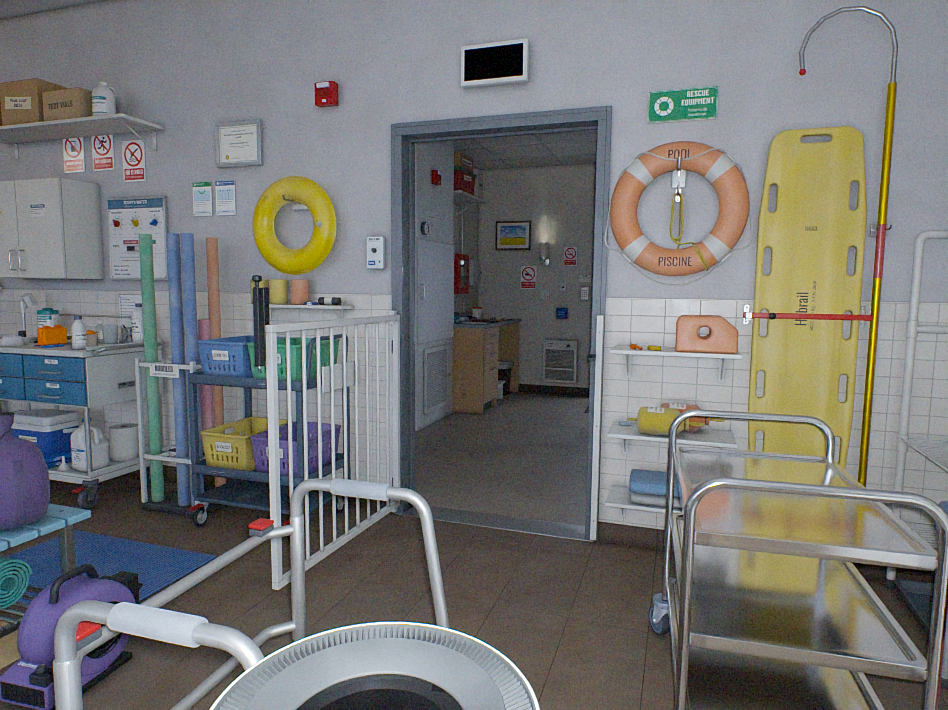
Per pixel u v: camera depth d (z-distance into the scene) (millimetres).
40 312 3916
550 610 2411
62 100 3577
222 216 3624
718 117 2721
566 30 2893
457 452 4712
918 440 2540
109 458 3614
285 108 3418
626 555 2917
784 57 2617
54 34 3901
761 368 2687
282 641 2182
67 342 3679
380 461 3438
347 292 3405
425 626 551
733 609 1537
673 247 2835
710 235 2689
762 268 2660
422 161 5243
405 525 3257
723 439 2658
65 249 3710
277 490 2362
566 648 2157
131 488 3802
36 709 1788
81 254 3810
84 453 3474
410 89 3171
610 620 2343
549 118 2943
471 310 7392
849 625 1469
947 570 1247
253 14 3425
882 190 2494
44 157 4031
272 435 2331
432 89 3133
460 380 6194
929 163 2489
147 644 2155
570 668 2044
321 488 1288
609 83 2855
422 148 5231
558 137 5801
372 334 3376
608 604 2462
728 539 1365
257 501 3171
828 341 2596
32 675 1784
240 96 3504
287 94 3405
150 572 2673
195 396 3179
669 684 1966
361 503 3502
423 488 3860
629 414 2970
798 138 2578
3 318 4297
